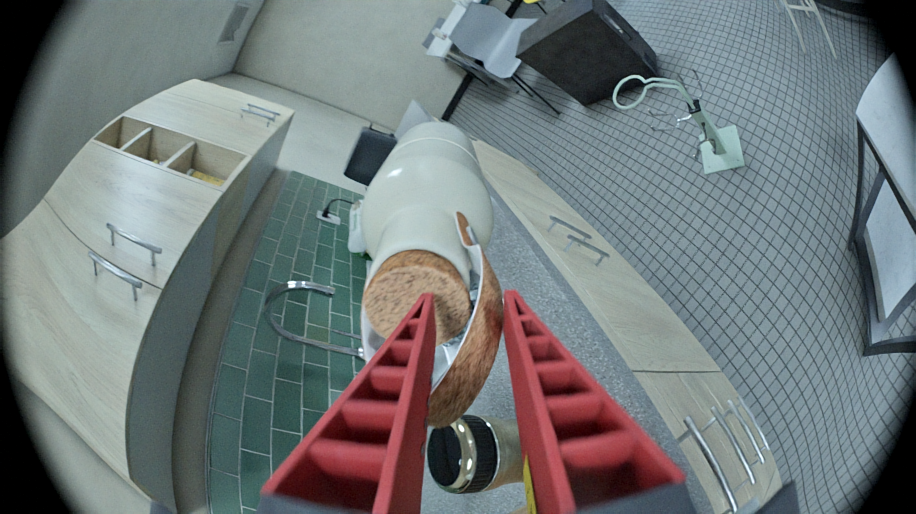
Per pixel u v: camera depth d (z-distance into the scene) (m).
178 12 0.928
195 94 1.032
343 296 1.130
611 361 0.352
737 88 0.967
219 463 0.445
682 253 1.138
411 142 0.225
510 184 1.162
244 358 0.710
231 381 0.634
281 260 1.091
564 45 1.404
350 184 1.944
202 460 0.424
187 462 0.387
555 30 1.321
